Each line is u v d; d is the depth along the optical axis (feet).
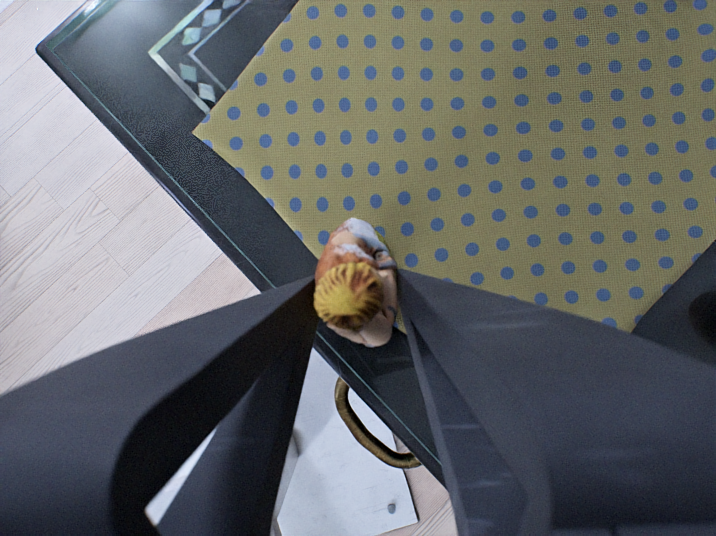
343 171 0.634
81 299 2.950
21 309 2.947
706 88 0.635
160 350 0.175
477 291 0.238
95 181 2.987
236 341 0.186
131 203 2.980
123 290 2.953
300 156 0.634
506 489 0.205
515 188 0.633
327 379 2.883
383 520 2.843
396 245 0.629
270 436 0.239
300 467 2.857
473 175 0.634
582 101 0.639
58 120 3.006
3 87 3.016
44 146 2.997
